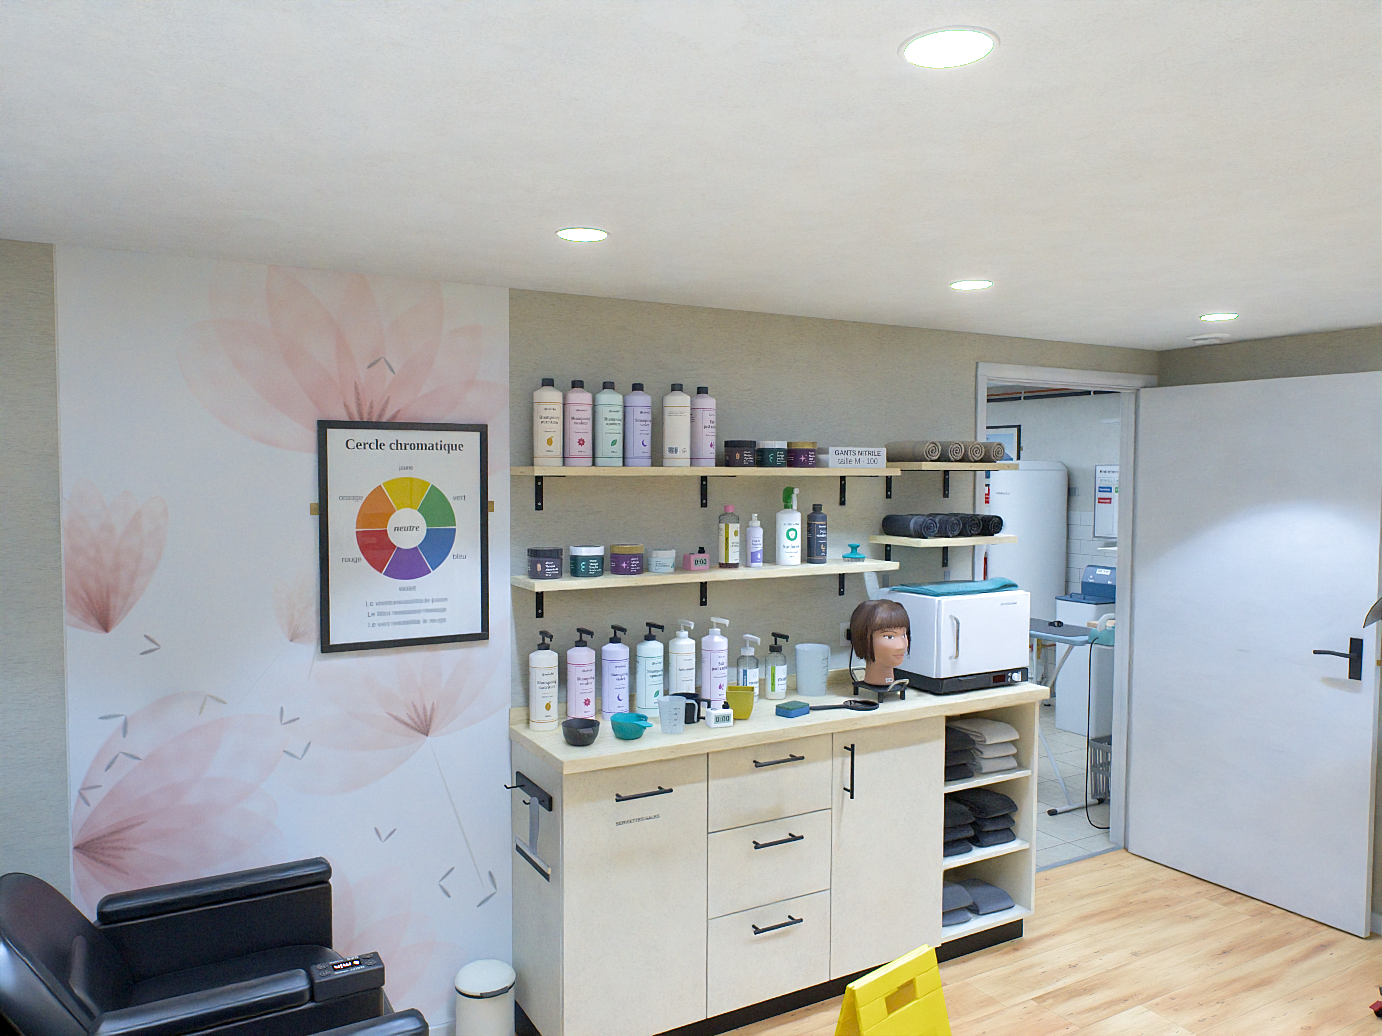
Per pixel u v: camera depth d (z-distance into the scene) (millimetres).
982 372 3800
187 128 1537
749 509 3321
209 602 2529
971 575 3836
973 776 3436
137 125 1524
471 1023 2758
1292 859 3772
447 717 2846
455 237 2255
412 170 1749
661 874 2757
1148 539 4250
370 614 2718
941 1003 2219
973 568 3830
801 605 3444
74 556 2381
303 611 2641
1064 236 2223
